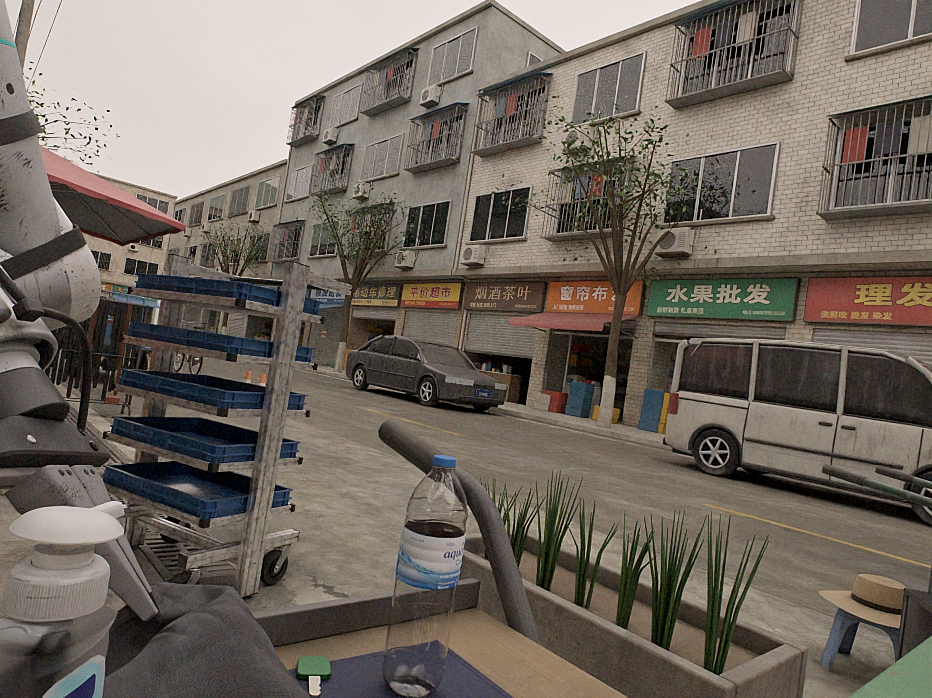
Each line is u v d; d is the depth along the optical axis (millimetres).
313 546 2821
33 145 505
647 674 1215
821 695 2069
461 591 632
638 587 1648
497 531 656
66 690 238
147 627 383
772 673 1229
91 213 8091
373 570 2624
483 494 683
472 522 3701
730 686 1112
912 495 2052
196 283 2154
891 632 2181
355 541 2989
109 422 5277
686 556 3653
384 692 456
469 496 686
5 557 2197
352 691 451
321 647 512
